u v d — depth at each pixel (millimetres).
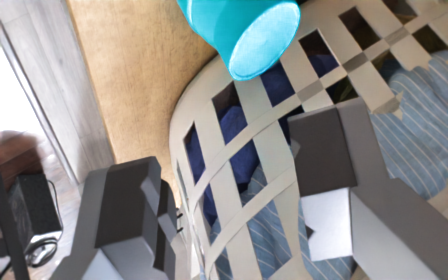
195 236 501
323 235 74
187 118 471
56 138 2137
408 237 58
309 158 71
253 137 415
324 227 73
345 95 464
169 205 90
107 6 340
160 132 529
